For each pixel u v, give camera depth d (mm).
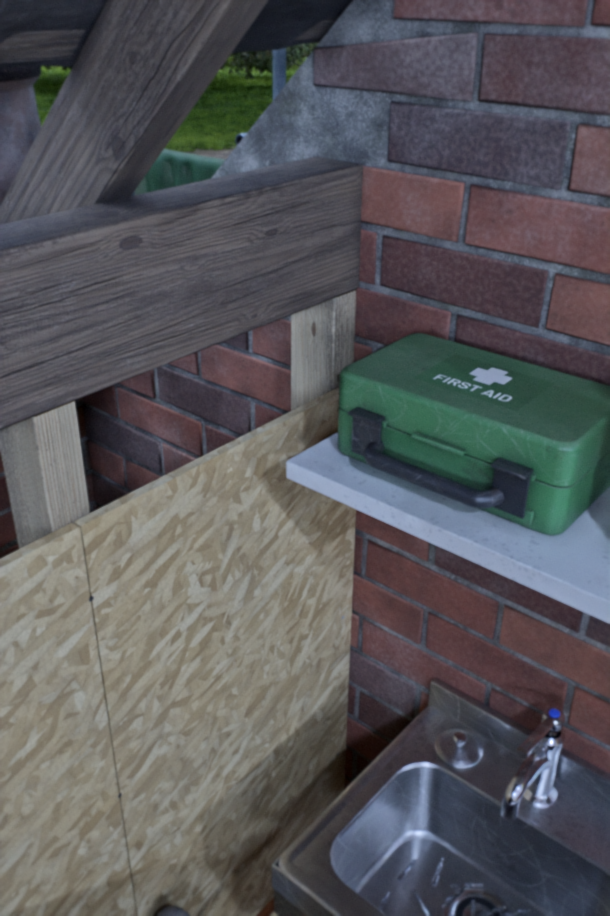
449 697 1254
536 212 905
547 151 874
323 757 1439
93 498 1745
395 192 1009
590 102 828
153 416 1501
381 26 947
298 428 1078
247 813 1301
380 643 1333
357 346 1138
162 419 1487
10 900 951
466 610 1186
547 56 838
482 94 895
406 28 929
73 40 762
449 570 1180
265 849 1386
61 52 769
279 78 3121
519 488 808
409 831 1237
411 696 1331
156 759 1075
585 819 1120
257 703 1218
